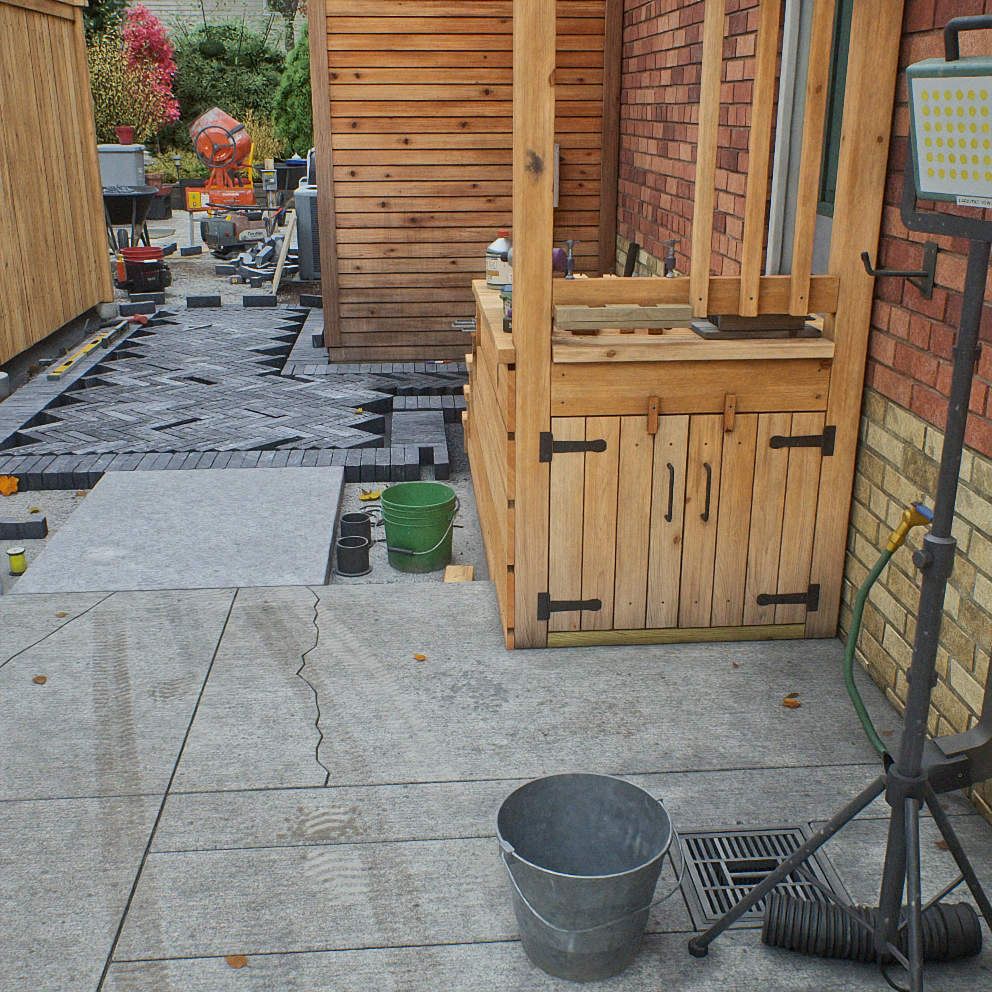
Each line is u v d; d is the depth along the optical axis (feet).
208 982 6.190
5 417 17.395
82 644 10.082
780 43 11.597
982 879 7.004
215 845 7.336
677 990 6.130
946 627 8.136
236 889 6.924
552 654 9.887
